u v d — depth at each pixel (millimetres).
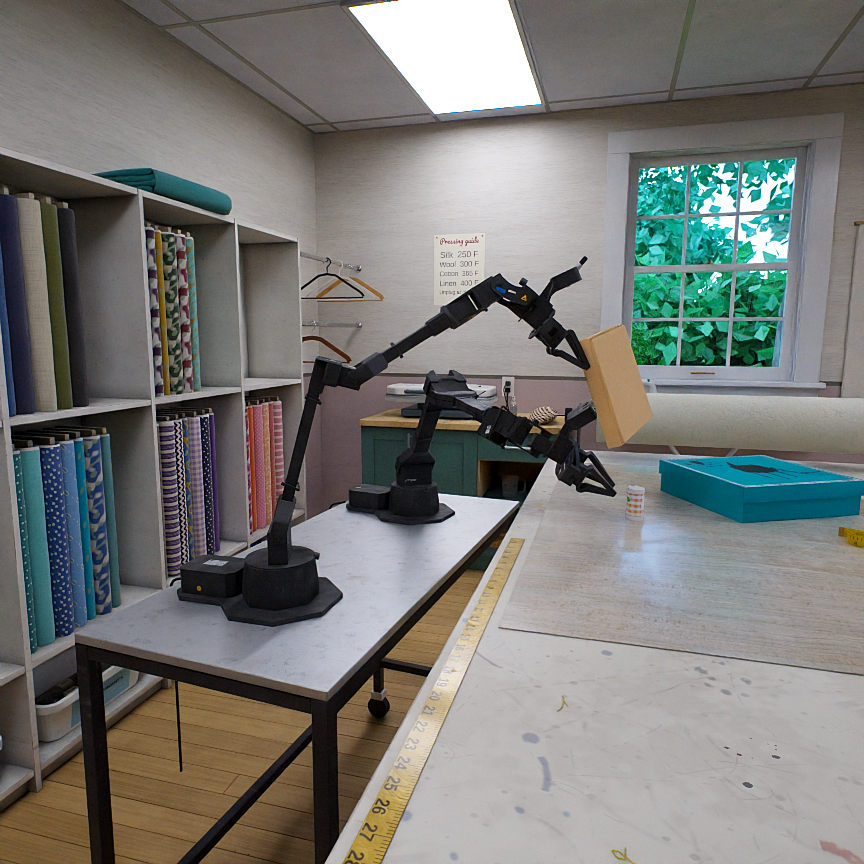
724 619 791
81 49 2203
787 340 3369
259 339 3193
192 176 2790
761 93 3202
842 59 2821
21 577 1698
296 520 3278
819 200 3186
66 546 1870
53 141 2109
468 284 3728
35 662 1754
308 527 1606
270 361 3193
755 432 1670
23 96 2000
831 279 3234
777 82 3074
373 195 3812
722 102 3256
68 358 1857
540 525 1177
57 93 2117
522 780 507
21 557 1695
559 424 3252
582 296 3569
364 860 428
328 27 2527
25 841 1609
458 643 727
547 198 3548
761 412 1666
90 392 2204
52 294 1805
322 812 900
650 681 652
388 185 3779
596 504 1325
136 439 2179
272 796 1761
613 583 903
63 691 2072
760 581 914
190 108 2760
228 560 1216
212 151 2918
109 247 2103
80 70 2202
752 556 1017
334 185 3869
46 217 1776
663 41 2642
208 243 2605
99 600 2024
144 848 1585
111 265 2110
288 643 1004
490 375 3771
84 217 2113
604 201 3470
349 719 2110
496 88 3118
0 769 1768
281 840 1609
